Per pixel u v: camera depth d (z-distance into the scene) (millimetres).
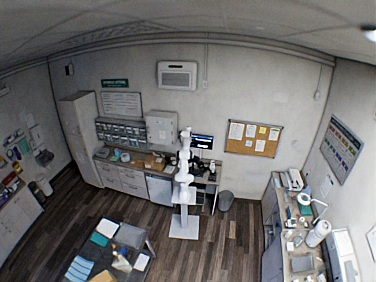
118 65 2513
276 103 2271
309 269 1183
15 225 1656
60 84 2968
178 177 2143
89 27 1001
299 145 2478
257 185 3056
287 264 1345
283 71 2031
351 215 1117
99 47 2369
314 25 642
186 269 2081
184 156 2066
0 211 1357
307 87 2032
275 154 2637
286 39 1573
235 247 2421
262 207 3012
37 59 2423
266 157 2703
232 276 1953
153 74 2478
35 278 1207
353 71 1311
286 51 1858
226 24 1317
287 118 2330
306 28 775
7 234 1385
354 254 818
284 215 1981
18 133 2206
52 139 3322
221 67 2222
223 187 3254
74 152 2995
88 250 1434
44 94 2882
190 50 2195
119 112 2939
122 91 2731
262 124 2454
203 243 2512
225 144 2760
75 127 2631
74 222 2535
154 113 2660
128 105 2826
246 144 2681
